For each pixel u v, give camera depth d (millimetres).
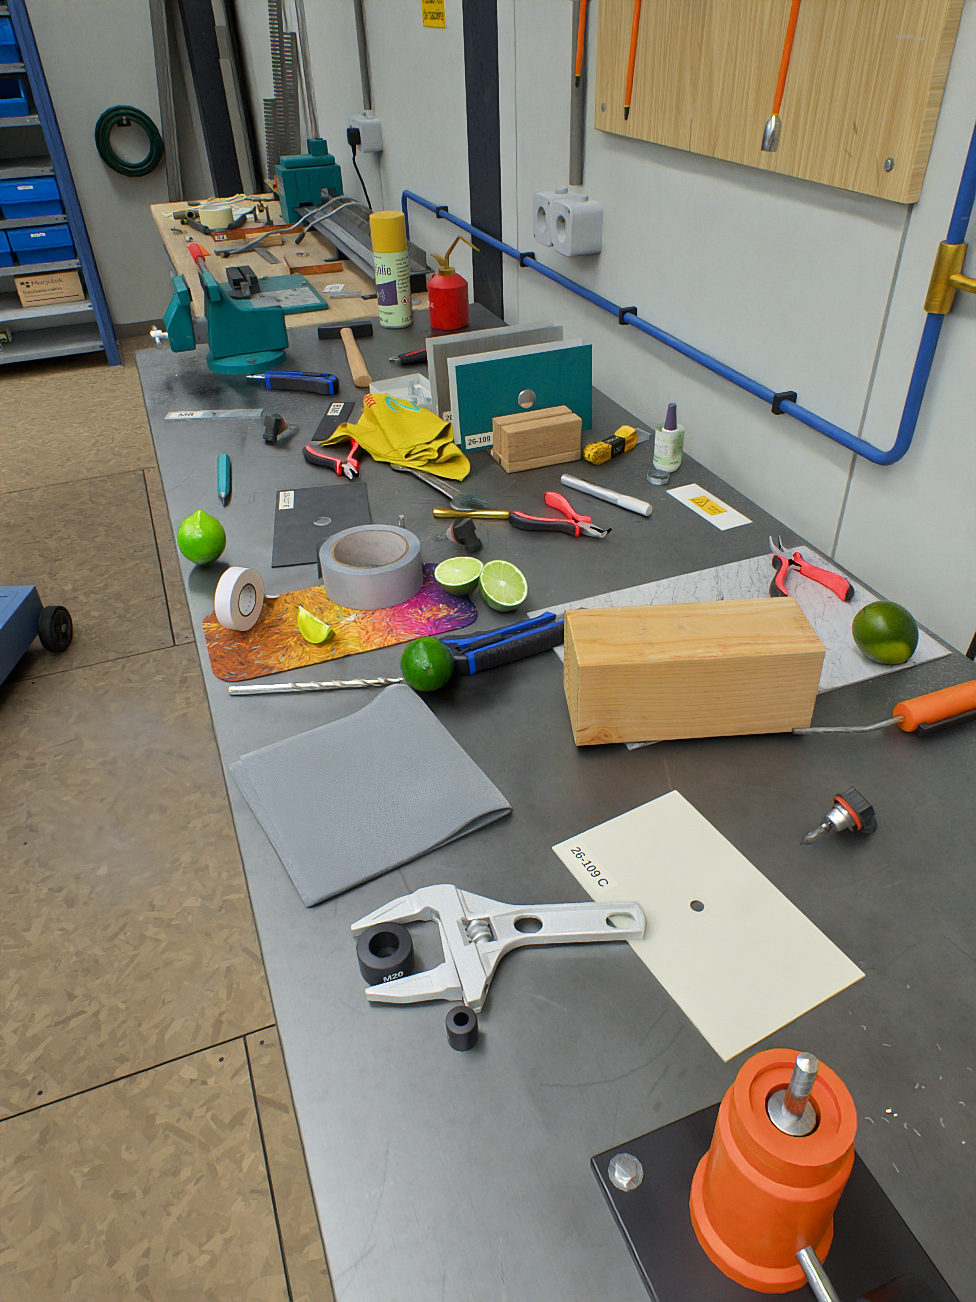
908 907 650
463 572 974
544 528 1102
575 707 772
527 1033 580
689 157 1187
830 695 842
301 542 1100
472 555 1067
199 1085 1468
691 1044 571
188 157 4365
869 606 849
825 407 1057
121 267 4516
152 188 4381
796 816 723
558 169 1536
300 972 621
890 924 638
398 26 2108
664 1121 533
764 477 1199
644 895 662
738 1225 439
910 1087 545
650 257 1332
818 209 992
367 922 637
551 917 640
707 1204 465
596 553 1063
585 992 603
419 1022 589
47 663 2413
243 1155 1378
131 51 4067
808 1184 404
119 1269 1260
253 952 1668
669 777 762
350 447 1329
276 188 2970
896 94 840
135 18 4010
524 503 1170
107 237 4424
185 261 2409
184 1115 1430
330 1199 504
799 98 955
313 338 1749
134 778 2048
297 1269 1253
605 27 1267
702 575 1011
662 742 797
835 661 878
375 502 1185
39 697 2296
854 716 817
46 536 2983
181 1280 1247
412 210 2336
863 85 873
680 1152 509
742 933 634
